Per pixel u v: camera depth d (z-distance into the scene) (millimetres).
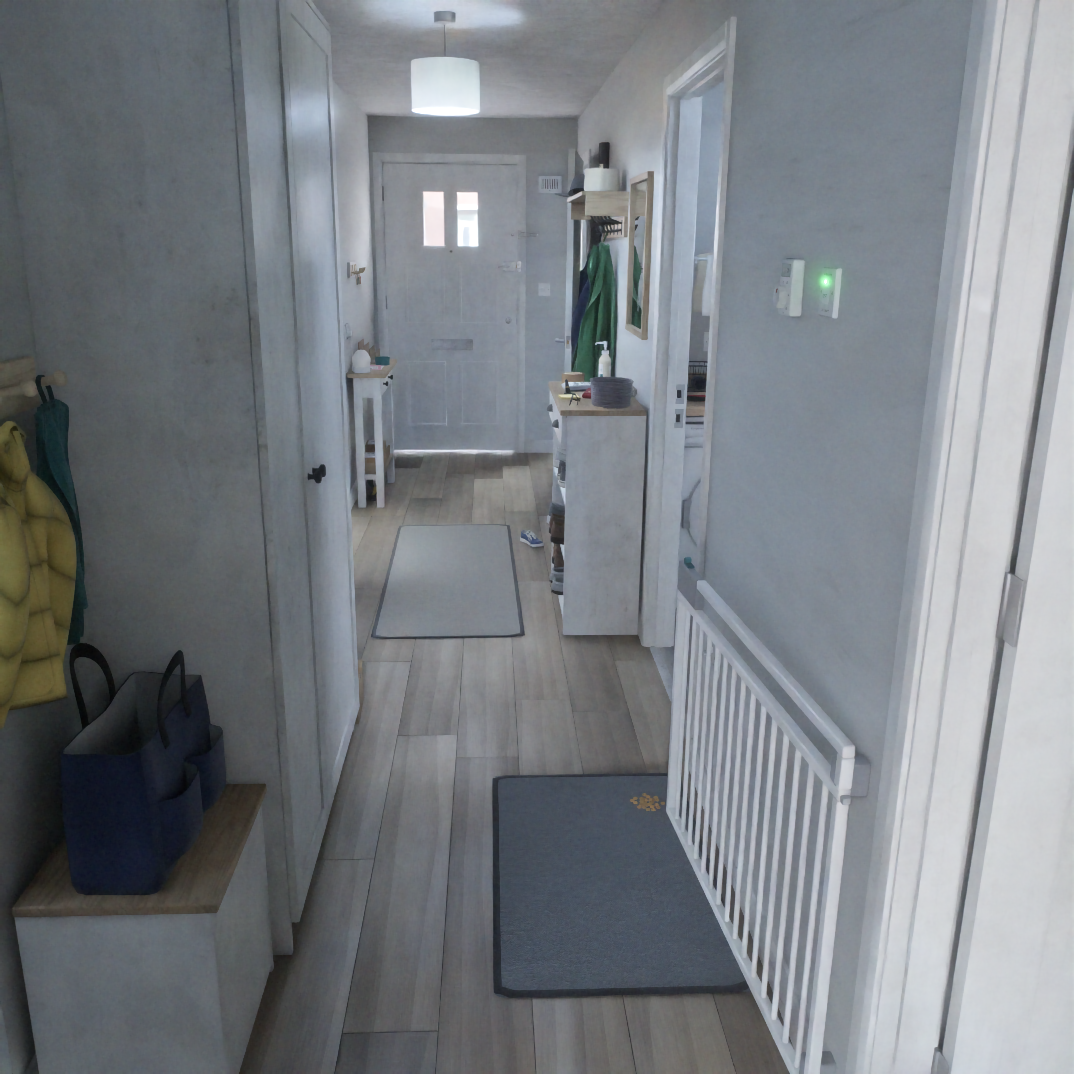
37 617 1622
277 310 2065
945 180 1367
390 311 7362
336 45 4463
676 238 3565
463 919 2390
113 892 1733
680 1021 2084
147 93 1755
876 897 1579
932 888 1537
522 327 7424
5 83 1740
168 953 1749
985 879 1503
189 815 1771
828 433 1842
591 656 3916
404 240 7227
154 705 2006
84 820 1695
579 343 4963
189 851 1865
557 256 7307
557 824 2773
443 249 7257
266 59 1969
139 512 1963
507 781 2990
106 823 1700
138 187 1797
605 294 4887
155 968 1756
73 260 1827
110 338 1868
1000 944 1537
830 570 1834
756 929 2067
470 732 3299
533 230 7249
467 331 7428
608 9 3715
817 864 1747
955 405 1339
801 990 1831
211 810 2000
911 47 1475
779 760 2161
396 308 7358
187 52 1739
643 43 4037
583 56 4660
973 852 1526
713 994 2161
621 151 4719
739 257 2495
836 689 1804
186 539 1983
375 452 5955
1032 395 1344
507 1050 2004
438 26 4043
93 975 1754
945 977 1606
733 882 2517
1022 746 1442
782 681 1864
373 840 2700
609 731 3317
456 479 6797
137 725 2017
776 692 2183
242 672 2068
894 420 1541
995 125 1240
